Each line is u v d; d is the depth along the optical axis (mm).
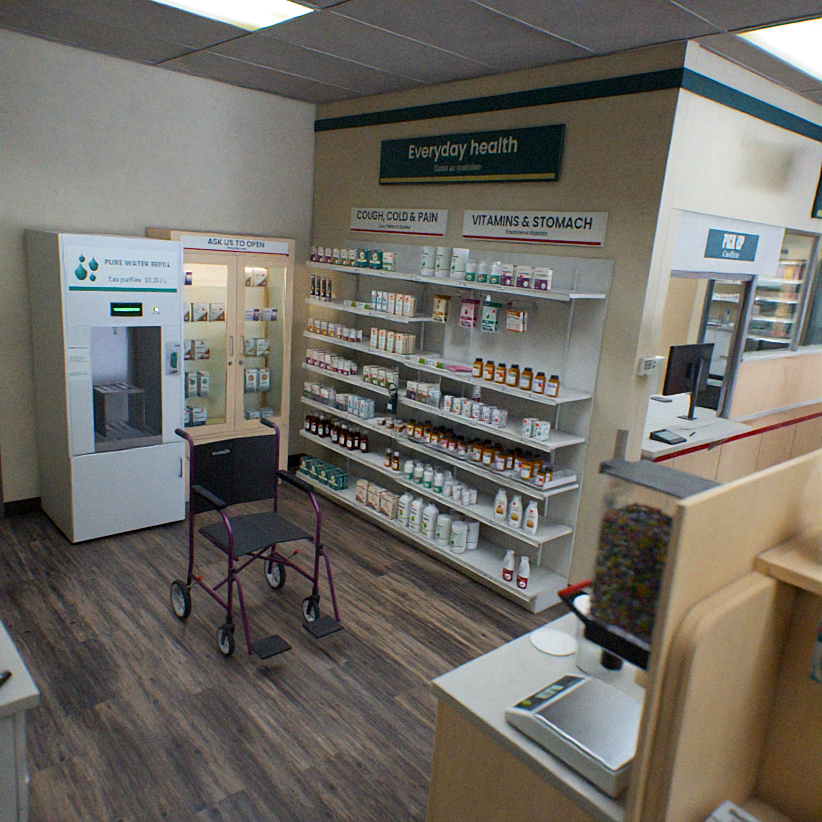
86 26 3690
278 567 3710
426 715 2873
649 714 1198
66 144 4202
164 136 4558
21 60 3970
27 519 4437
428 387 4143
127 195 4489
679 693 1177
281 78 4478
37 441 4468
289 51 3807
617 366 3524
